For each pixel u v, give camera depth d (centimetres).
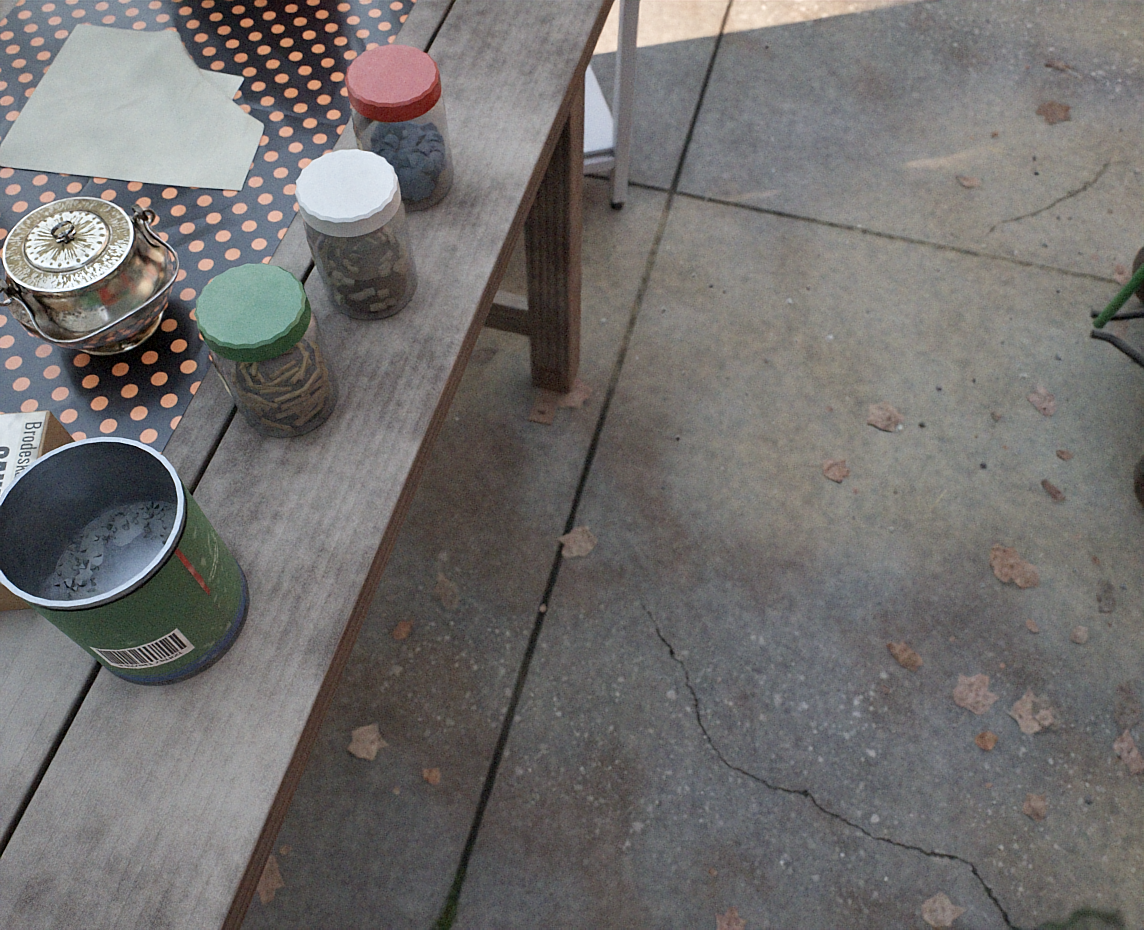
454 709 145.0
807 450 168.1
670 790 139.8
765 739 143.6
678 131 206.1
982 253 190.7
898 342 179.8
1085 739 144.5
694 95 211.6
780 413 171.7
